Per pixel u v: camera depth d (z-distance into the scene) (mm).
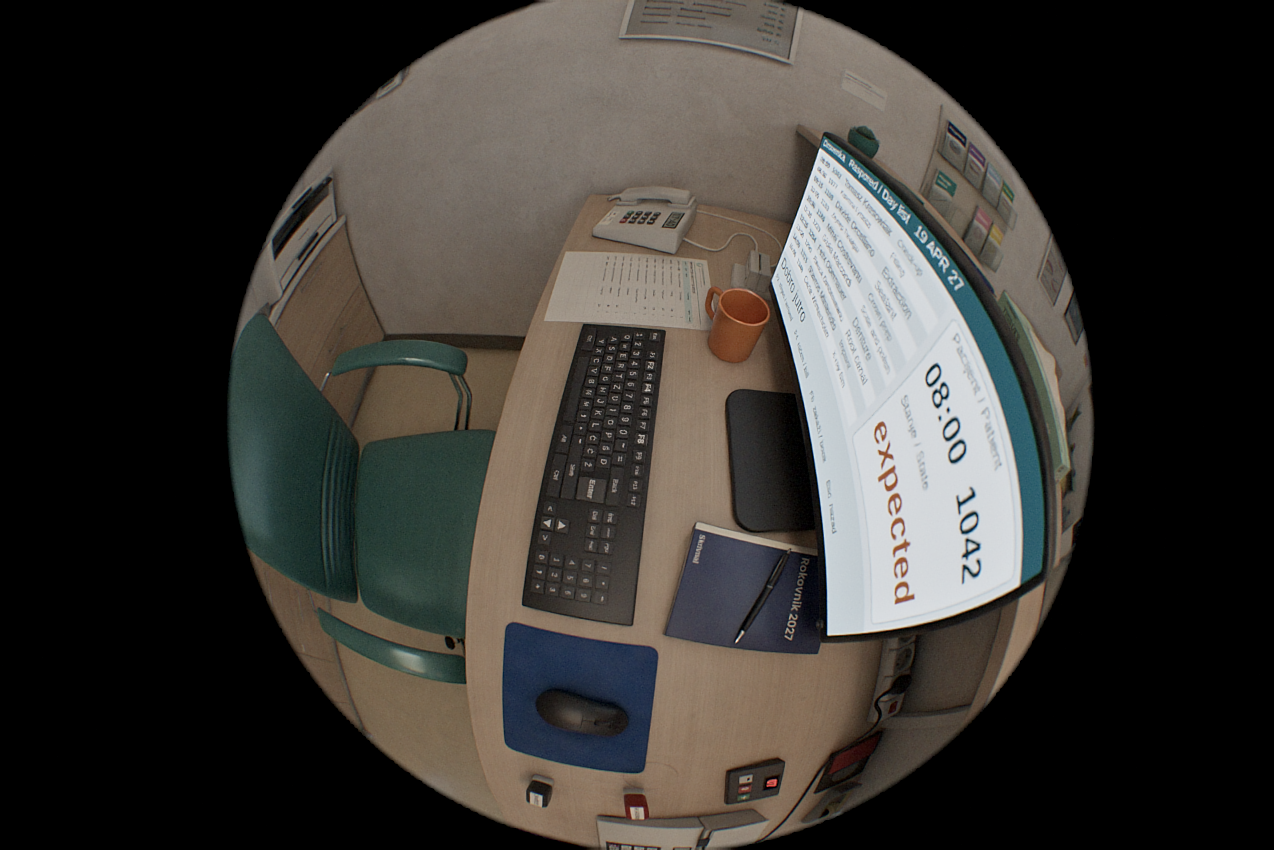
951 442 191
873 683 354
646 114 652
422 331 1382
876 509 281
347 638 282
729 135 695
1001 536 118
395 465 728
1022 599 95
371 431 1222
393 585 581
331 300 834
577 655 369
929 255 198
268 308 369
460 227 941
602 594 398
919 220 197
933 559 189
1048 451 84
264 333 232
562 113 631
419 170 682
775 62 424
